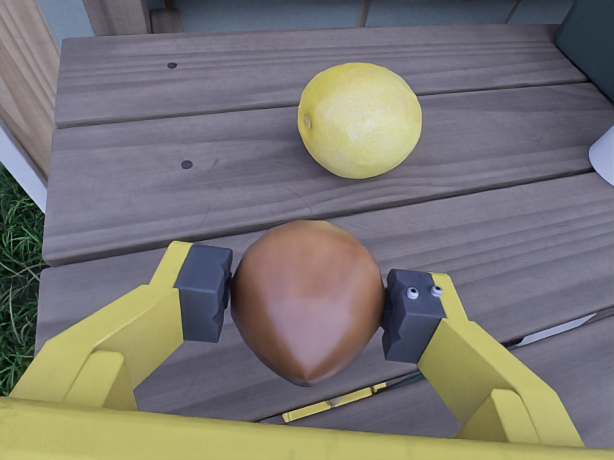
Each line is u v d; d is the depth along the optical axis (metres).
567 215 0.226
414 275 0.091
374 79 0.172
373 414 0.151
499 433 0.061
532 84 0.303
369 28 0.308
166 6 0.337
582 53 0.313
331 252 0.083
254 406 0.146
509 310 0.185
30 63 0.339
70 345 0.061
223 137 0.220
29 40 0.322
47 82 0.359
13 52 0.326
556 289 0.196
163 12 0.313
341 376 0.157
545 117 0.277
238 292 0.087
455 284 0.189
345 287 0.080
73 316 0.155
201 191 0.197
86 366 0.058
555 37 0.336
